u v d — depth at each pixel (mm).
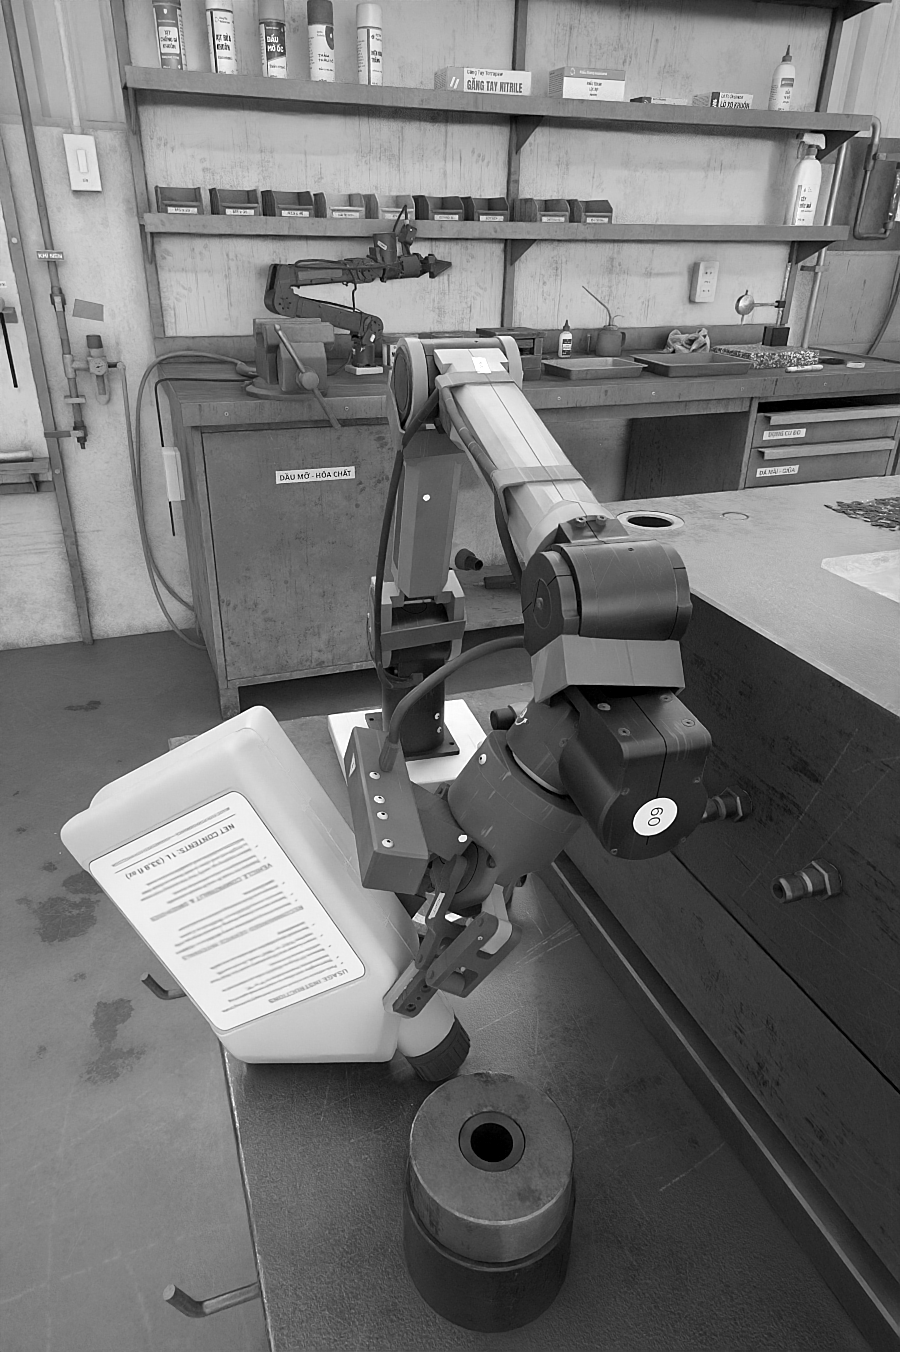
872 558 556
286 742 543
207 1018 573
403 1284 477
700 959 550
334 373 2479
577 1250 494
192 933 547
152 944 556
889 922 400
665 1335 458
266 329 1935
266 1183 525
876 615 473
